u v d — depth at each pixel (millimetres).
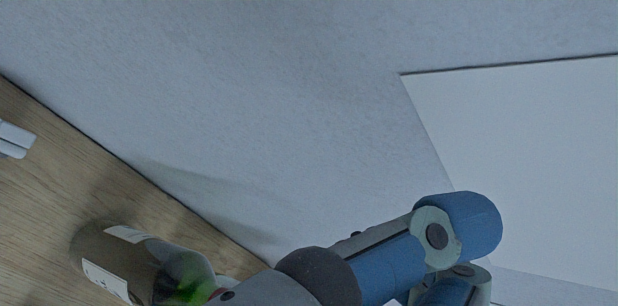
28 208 449
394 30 153
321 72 193
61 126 470
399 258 78
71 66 323
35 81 397
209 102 273
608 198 181
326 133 242
